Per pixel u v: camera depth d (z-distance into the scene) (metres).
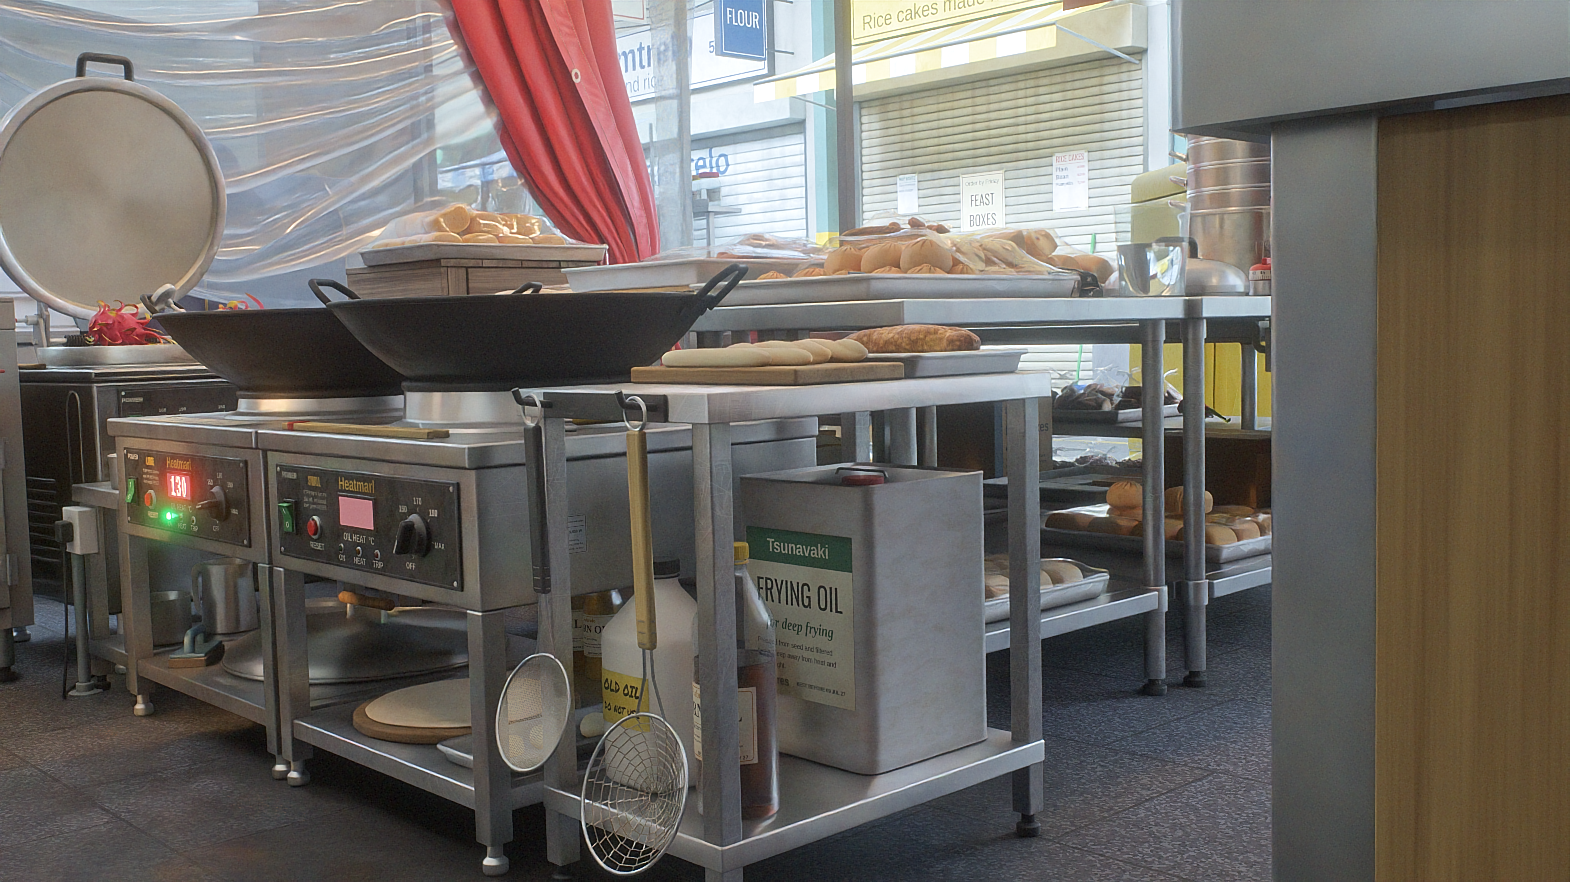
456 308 1.913
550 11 4.752
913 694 1.838
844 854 1.889
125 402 2.970
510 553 1.832
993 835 1.945
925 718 1.855
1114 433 4.389
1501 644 0.398
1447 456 0.405
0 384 2.940
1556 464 0.385
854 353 1.766
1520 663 0.395
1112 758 2.273
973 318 2.212
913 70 10.212
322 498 2.081
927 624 1.851
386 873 1.864
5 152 3.360
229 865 1.907
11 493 2.961
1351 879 0.443
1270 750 2.294
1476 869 0.407
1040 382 1.886
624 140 5.041
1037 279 2.466
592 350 2.000
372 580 2.000
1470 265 0.397
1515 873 0.399
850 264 2.533
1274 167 0.445
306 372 2.421
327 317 2.340
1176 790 2.111
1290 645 0.452
